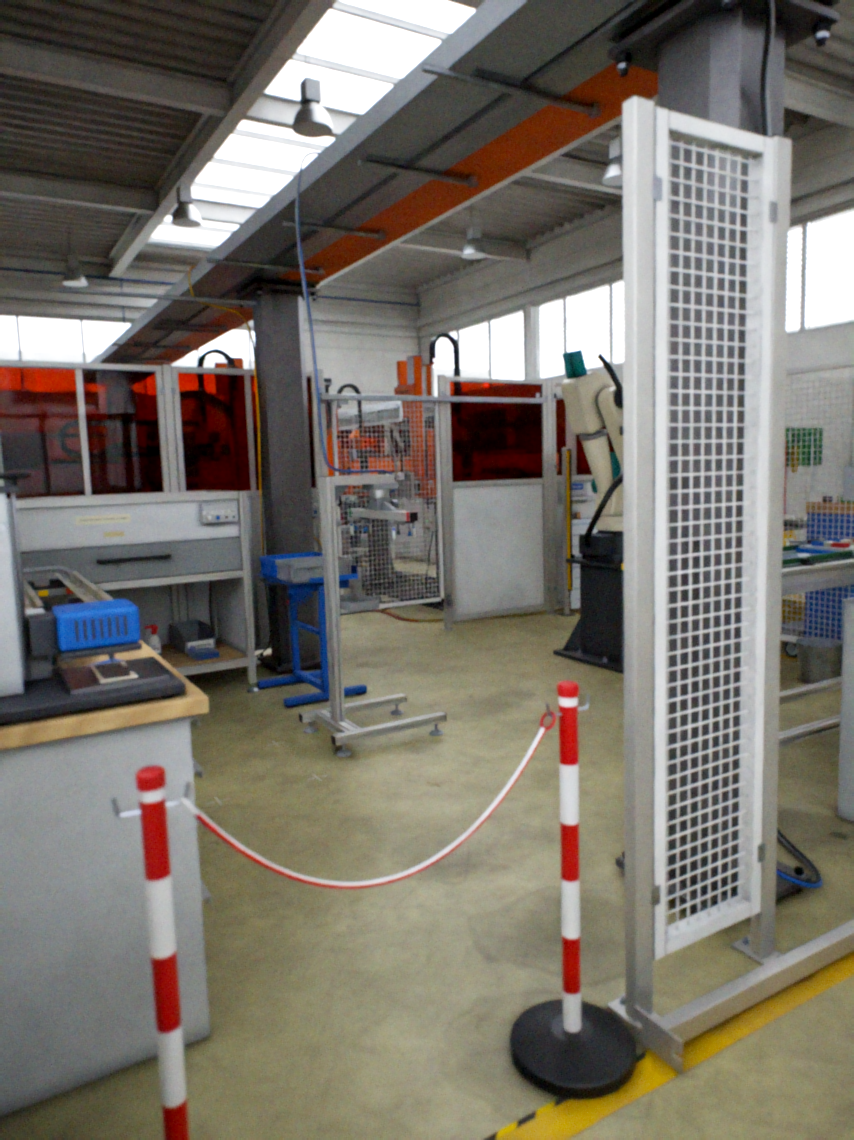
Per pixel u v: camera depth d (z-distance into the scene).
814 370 5.143
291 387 5.532
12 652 1.828
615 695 4.855
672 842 2.605
